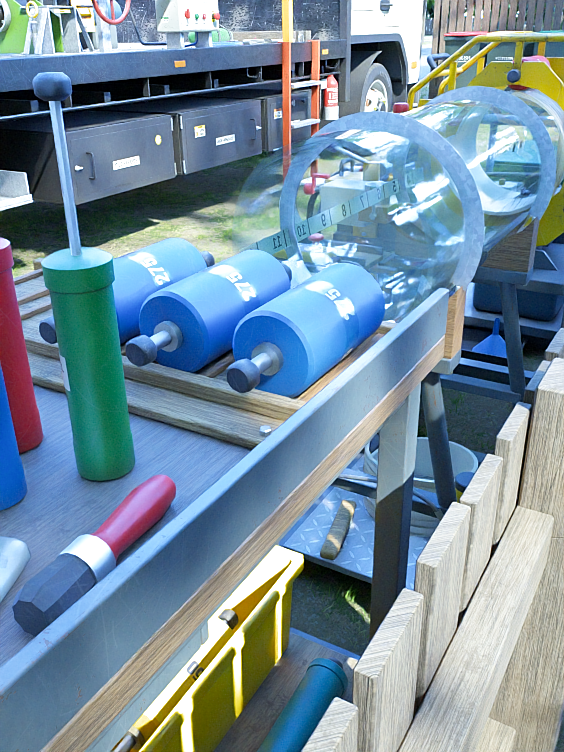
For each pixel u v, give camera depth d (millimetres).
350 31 5371
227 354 833
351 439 697
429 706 596
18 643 461
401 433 925
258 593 1150
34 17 3296
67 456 662
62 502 598
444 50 10116
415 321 792
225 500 508
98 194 3608
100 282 554
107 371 586
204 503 492
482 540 709
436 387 1195
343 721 436
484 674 624
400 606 524
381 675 476
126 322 815
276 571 1113
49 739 395
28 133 3450
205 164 4311
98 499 601
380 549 1019
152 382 760
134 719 577
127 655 443
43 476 633
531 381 843
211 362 814
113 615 422
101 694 428
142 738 932
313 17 5422
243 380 661
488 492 683
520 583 724
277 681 1094
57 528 567
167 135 3961
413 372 823
